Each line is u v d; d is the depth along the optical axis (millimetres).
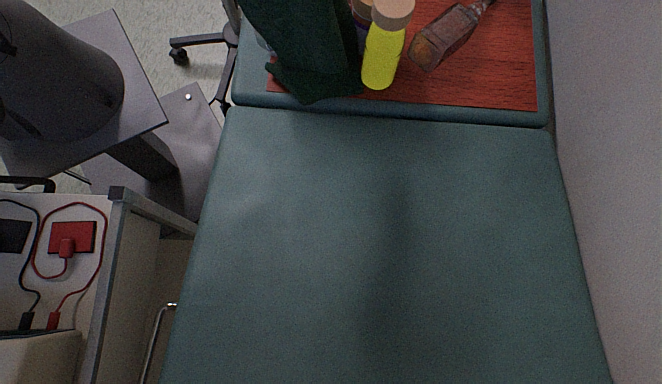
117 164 1316
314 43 626
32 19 670
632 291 564
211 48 1448
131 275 572
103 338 475
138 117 839
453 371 524
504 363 532
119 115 839
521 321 559
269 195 634
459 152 690
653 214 538
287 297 559
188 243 1022
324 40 604
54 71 700
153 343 566
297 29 626
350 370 519
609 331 602
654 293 529
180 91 1388
